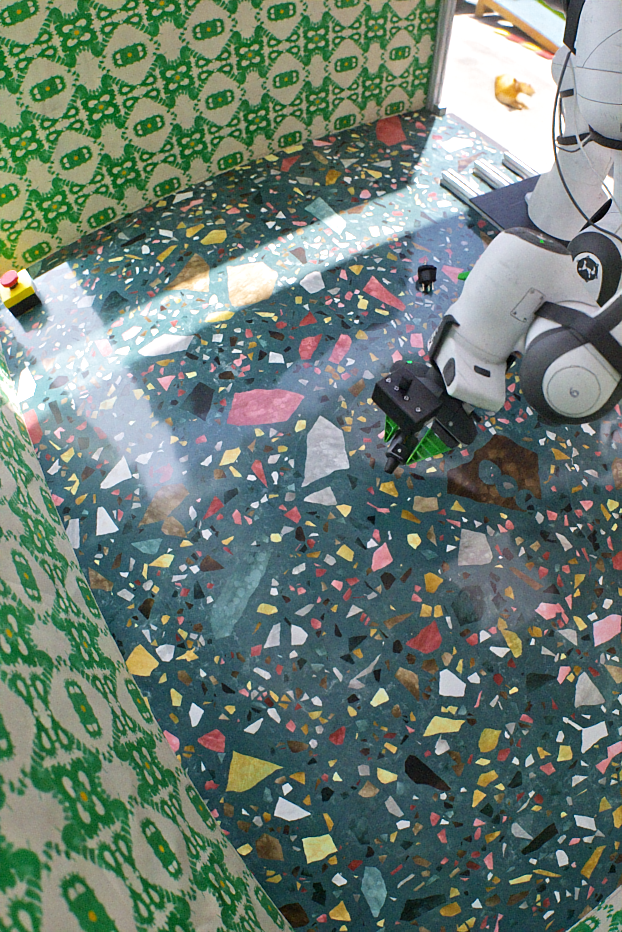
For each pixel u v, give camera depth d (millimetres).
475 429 590
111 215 992
